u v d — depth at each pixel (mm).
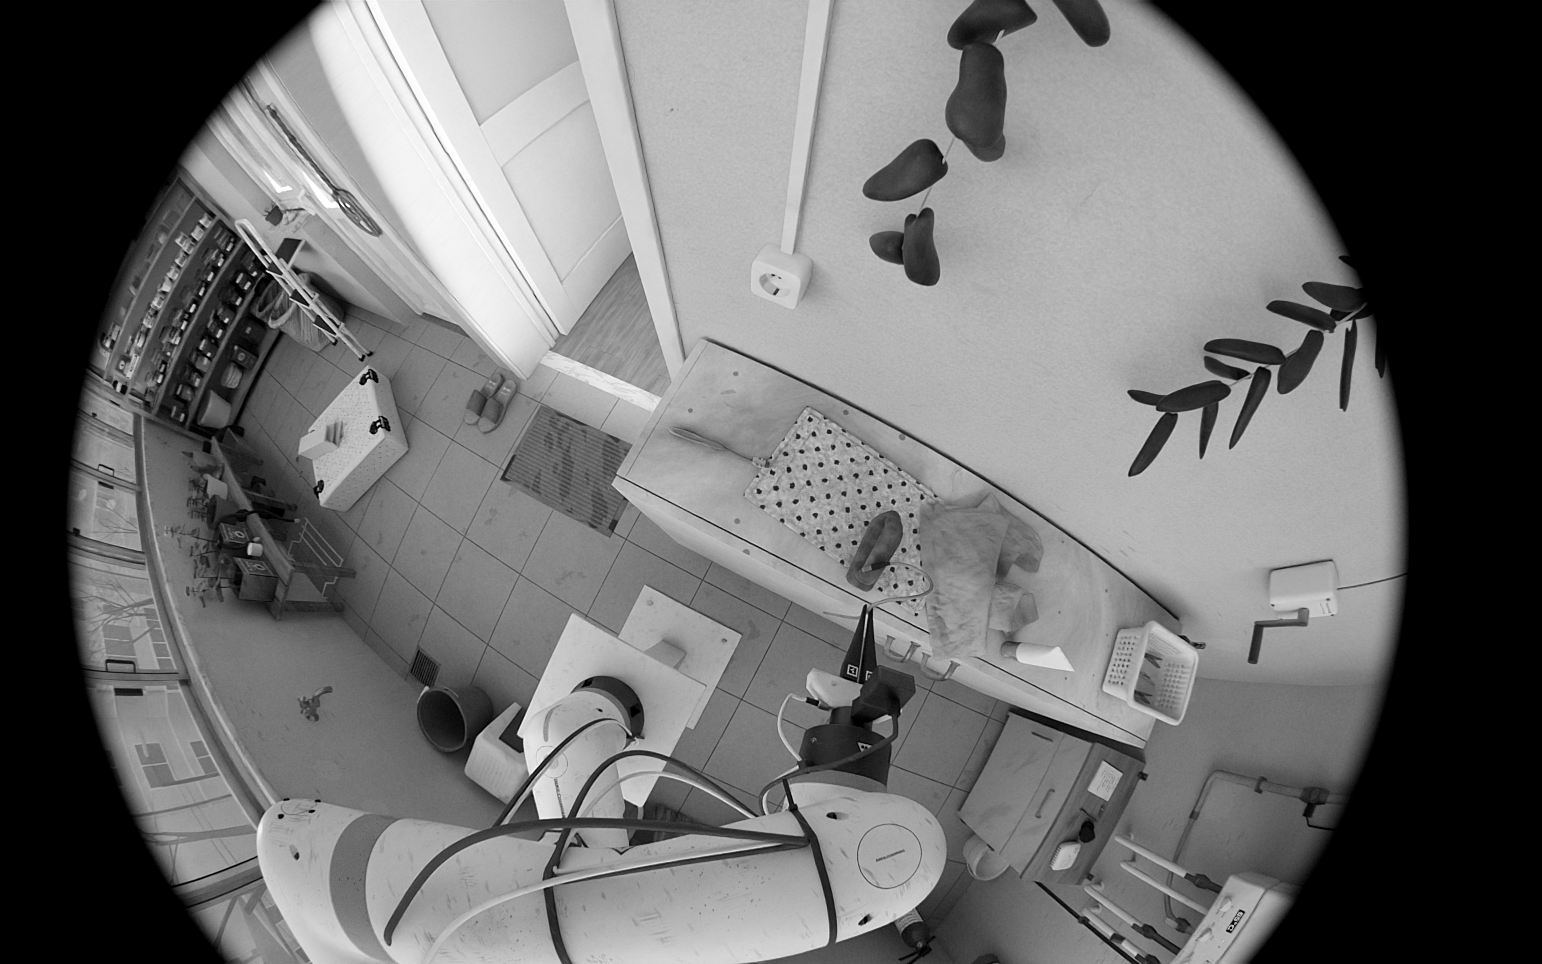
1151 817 728
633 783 708
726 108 276
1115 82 86
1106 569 662
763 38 189
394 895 130
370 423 1430
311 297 1155
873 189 241
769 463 663
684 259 542
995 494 683
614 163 379
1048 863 839
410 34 267
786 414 701
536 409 1633
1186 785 664
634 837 1364
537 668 1468
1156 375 289
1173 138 89
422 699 1216
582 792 255
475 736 1415
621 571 1531
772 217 402
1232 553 378
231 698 577
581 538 1549
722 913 172
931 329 453
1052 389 417
